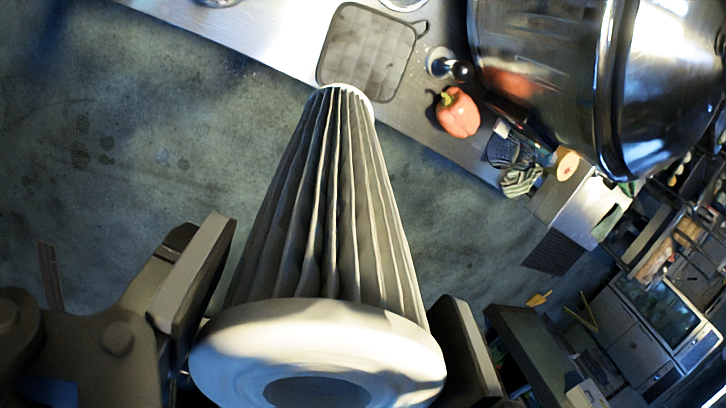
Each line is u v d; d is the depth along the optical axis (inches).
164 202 51.62
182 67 40.22
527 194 32.25
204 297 2.41
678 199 61.26
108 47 34.10
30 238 44.25
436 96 21.35
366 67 18.38
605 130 11.52
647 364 110.41
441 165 65.52
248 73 44.18
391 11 17.07
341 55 17.65
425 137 23.09
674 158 11.97
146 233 53.83
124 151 43.85
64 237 47.48
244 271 2.91
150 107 41.72
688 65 7.81
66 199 43.79
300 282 2.46
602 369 148.24
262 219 3.70
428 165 64.52
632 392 126.22
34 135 35.38
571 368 100.80
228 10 14.48
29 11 25.09
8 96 29.82
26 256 45.76
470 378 2.58
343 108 8.19
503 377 129.28
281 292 2.47
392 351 2.17
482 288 102.39
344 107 8.16
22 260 45.77
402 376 2.47
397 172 63.28
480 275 96.65
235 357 2.17
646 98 9.29
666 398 106.46
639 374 111.97
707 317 103.18
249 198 56.83
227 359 2.19
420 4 17.16
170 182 49.92
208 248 2.37
